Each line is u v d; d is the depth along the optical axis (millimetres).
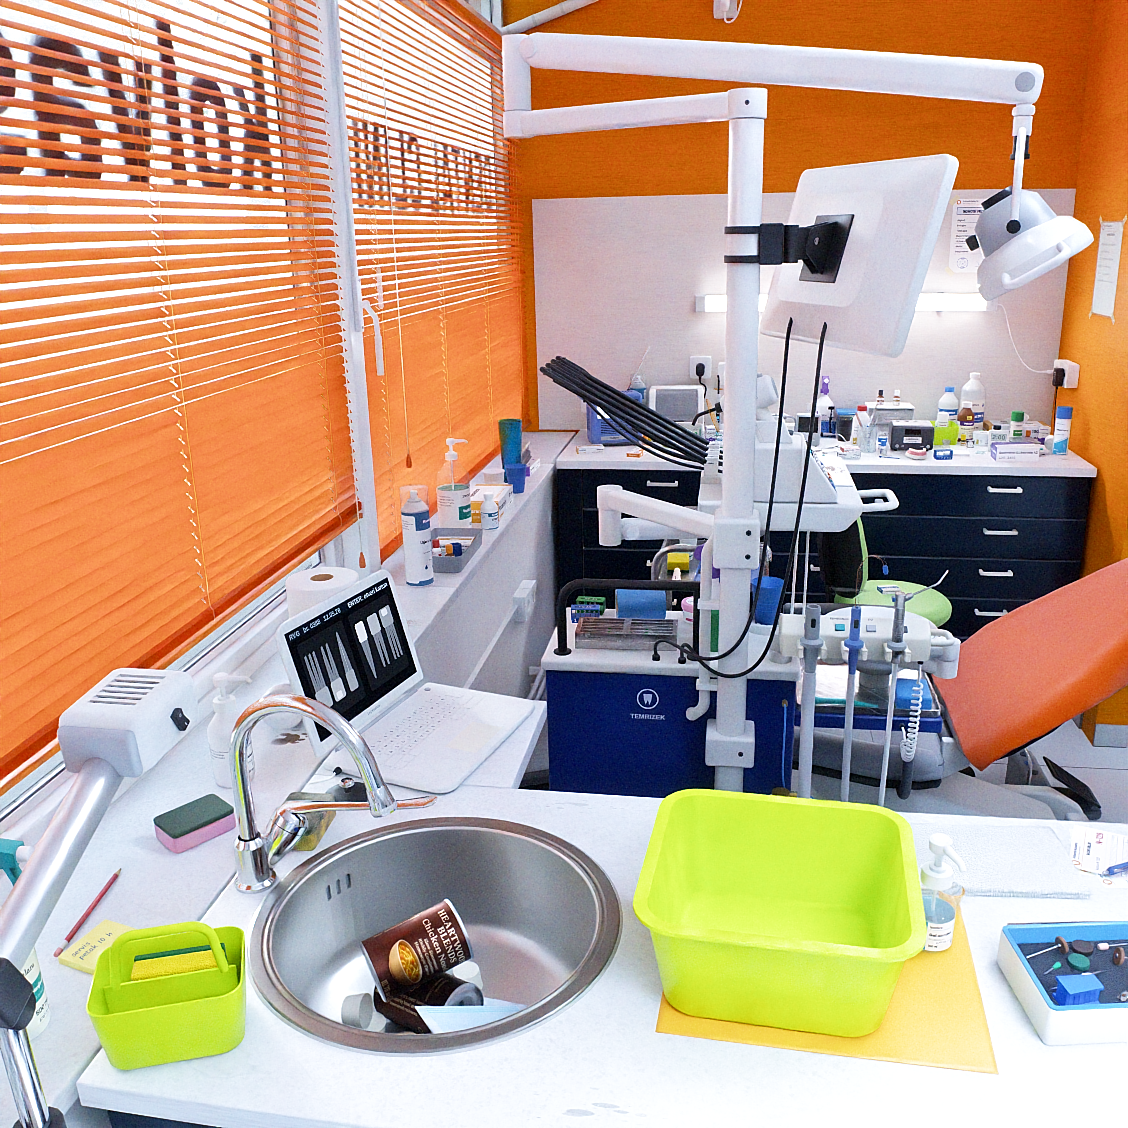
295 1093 937
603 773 2043
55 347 1257
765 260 1626
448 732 1598
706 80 3733
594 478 3672
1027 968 1005
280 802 1494
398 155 2784
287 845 1247
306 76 2057
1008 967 1048
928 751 2336
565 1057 974
